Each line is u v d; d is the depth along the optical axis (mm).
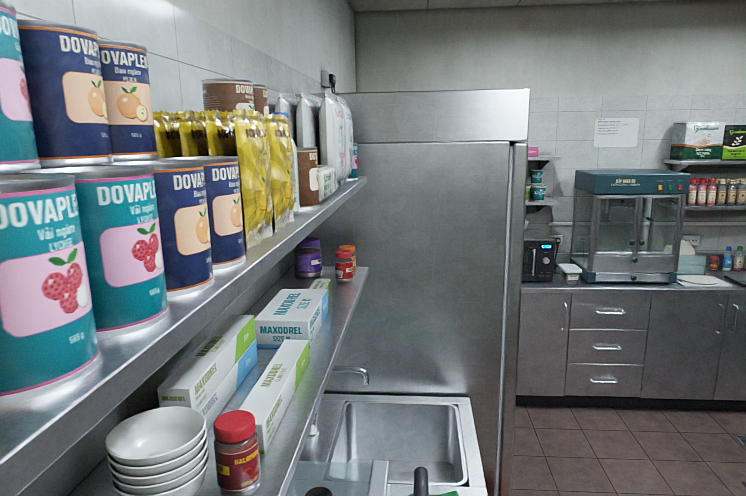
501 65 3561
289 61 1804
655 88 3510
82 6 695
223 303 473
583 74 3529
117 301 356
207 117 597
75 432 269
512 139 1731
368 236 1849
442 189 1789
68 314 286
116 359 322
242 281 524
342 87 3036
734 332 3220
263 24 1503
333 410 1864
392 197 1810
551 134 3637
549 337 3373
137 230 361
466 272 1848
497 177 1764
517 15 3481
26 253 263
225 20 1209
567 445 3102
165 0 923
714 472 2827
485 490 1431
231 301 493
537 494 2684
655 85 3506
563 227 3777
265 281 1533
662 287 3262
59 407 264
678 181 3152
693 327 3277
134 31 823
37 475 242
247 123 613
